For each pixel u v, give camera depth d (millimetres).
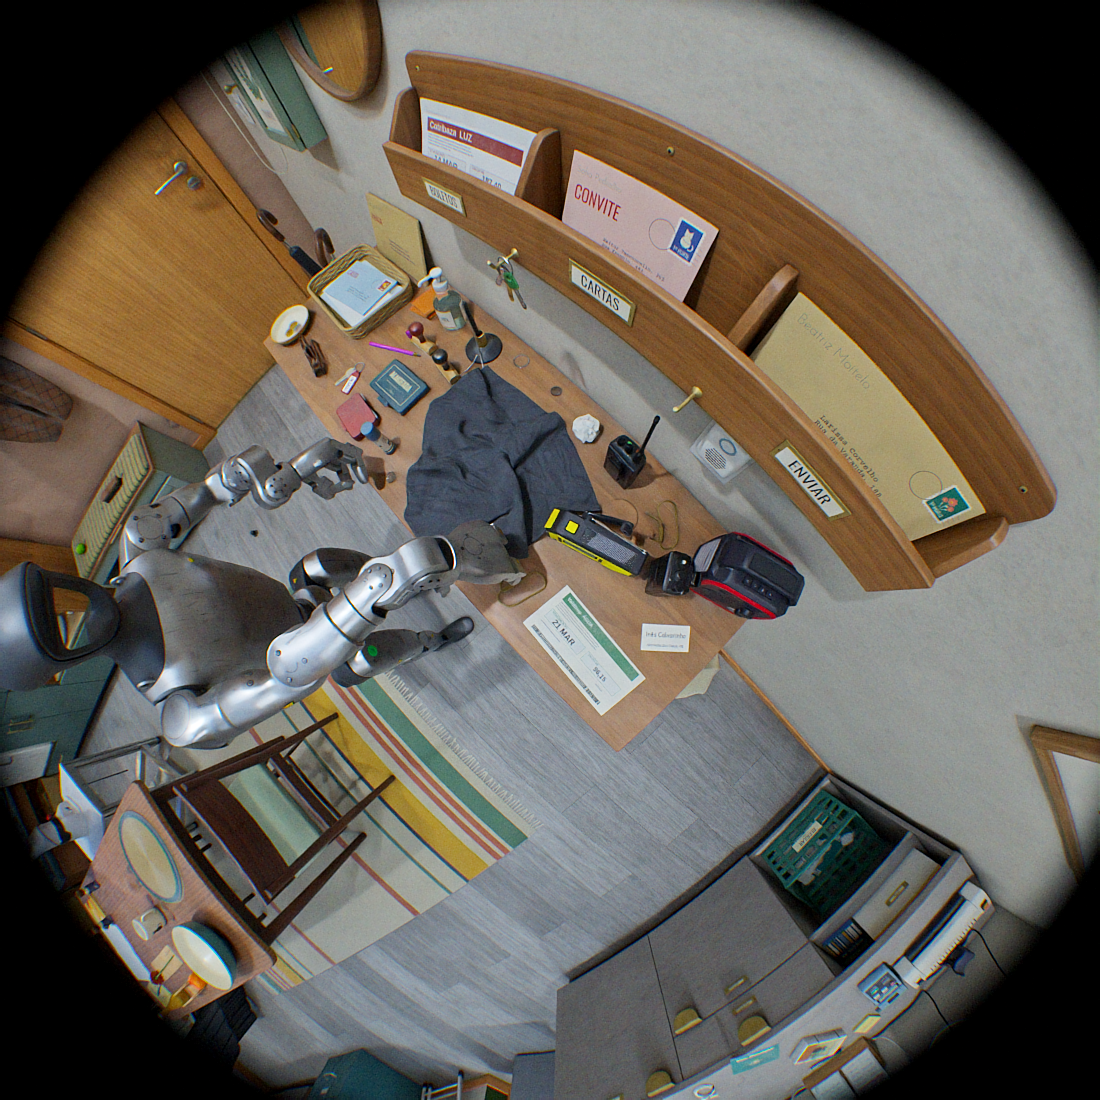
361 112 342
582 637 626
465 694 1395
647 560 640
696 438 513
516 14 136
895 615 394
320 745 1368
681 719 1375
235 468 435
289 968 1208
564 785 1352
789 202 165
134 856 598
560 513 576
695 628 626
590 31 132
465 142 284
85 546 1008
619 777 1353
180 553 384
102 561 1063
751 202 184
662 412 531
